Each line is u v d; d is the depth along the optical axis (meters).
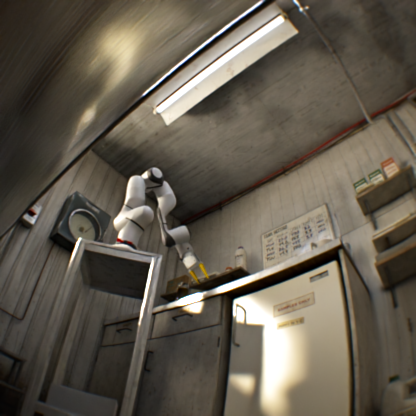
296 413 0.806
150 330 1.669
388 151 1.730
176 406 1.174
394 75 1.723
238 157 2.580
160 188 1.995
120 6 0.144
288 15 1.687
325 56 1.817
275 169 2.594
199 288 2.259
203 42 0.240
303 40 1.783
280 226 2.197
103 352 1.839
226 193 2.880
